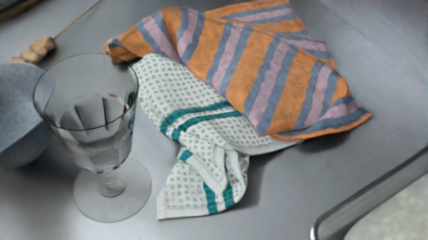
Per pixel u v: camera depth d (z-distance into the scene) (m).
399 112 0.614
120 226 0.521
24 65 0.561
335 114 0.575
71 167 0.566
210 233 0.516
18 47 0.687
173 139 0.566
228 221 0.524
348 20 0.710
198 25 0.635
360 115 0.607
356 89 0.638
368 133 0.595
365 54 0.677
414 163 0.510
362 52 0.680
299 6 0.740
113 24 0.715
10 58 0.674
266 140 0.577
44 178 0.557
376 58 0.673
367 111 0.610
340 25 0.714
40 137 0.519
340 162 0.569
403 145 0.584
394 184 0.504
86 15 0.728
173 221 0.524
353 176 0.558
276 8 0.731
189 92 0.597
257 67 0.605
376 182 0.494
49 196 0.543
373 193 0.492
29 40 0.696
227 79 0.595
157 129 0.592
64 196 0.543
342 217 0.480
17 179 0.556
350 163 0.568
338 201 0.538
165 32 0.616
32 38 0.698
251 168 0.565
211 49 0.632
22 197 0.542
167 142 0.587
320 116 0.585
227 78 0.596
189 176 0.549
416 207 0.495
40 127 0.515
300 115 0.577
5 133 0.575
